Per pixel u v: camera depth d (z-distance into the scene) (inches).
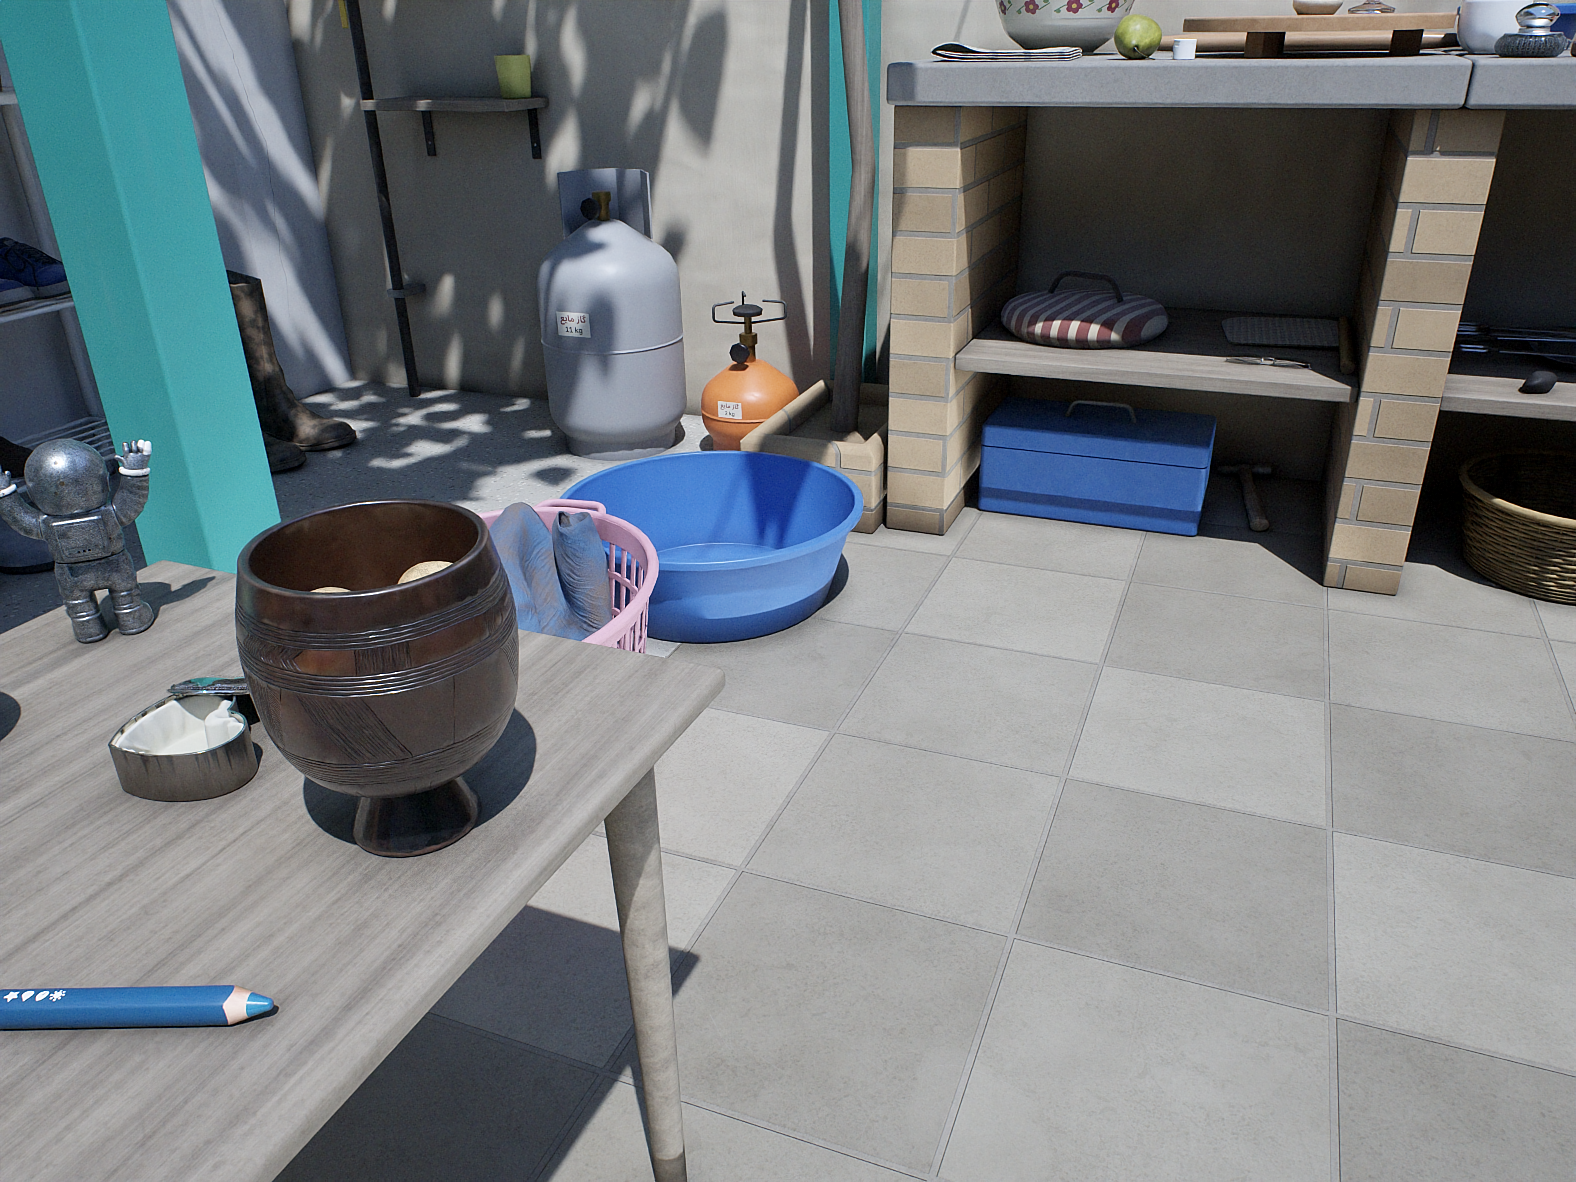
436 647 20.70
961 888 49.75
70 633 32.51
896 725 61.38
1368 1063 41.10
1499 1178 36.96
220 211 105.83
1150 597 74.45
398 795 22.16
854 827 53.65
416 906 22.13
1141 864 50.97
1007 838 52.74
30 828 24.51
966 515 87.32
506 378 117.15
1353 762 57.65
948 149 72.86
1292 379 72.38
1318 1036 42.22
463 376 119.00
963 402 83.39
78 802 25.32
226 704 26.79
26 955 21.12
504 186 108.43
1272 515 86.33
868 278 95.03
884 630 71.00
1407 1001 43.65
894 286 77.68
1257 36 67.09
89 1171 17.07
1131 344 80.07
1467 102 61.27
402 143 110.55
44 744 27.42
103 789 25.74
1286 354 77.75
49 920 21.95
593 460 99.83
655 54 98.14
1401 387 68.94
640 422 97.60
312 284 117.24
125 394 36.22
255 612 20.40
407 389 120.61
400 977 20.47
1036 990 44.45
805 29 92.87
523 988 44.98
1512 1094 39.82
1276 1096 39.91
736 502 82.39
